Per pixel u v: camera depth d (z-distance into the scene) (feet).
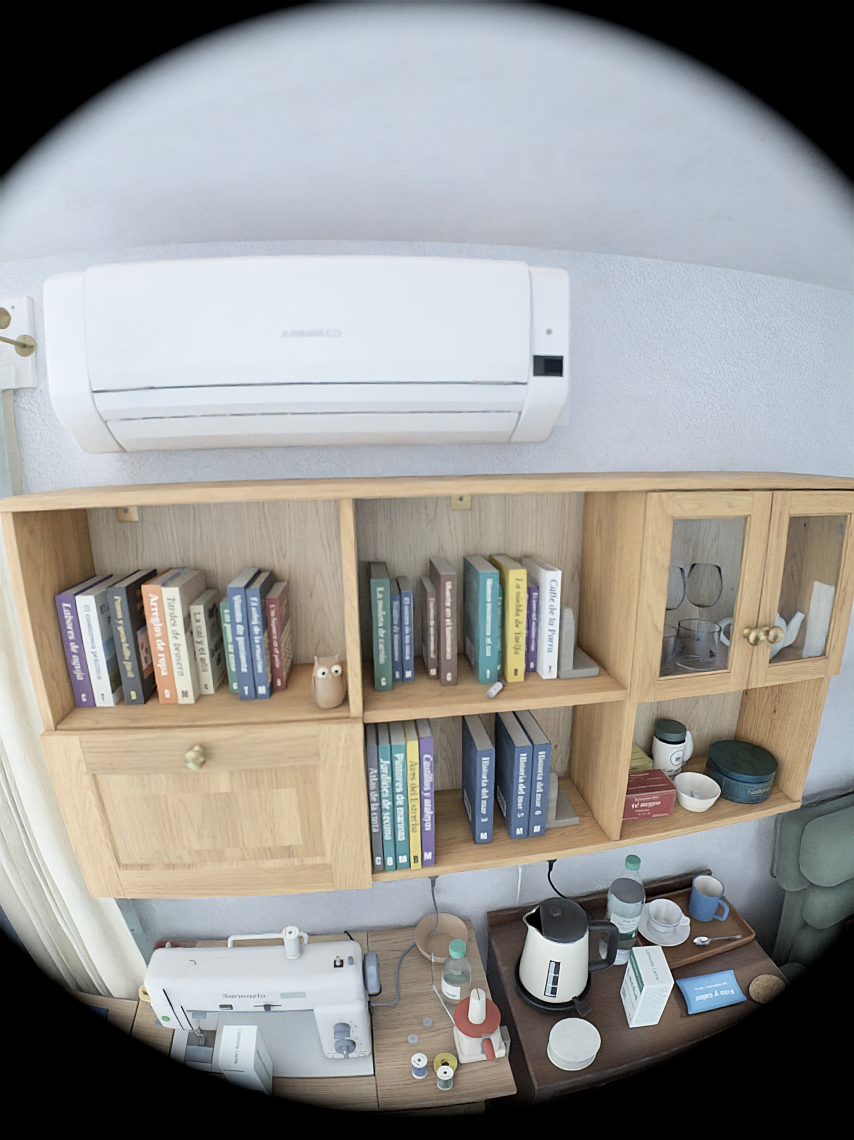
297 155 2.125
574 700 2.808
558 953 3.063
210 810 2.577
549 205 2.565
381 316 2.315
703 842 4.173
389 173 2.292
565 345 2.487
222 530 3.051
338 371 2.355
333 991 2.619
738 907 4.475
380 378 2.396
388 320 2.323
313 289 2.249
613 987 3.270
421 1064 2.591
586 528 3.303
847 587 2.834
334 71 1.673
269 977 2.617
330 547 3.160
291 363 2.310
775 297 3.231
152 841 2.574
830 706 4.060
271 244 2.776
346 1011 2.620
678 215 2.611
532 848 3.036
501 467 3.229
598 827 3.189
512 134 2.055
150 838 2.569
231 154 2.070
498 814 3.363
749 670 2.858
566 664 2.978
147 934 3.638
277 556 3.128
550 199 2.514
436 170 2.285
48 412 2.791
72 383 2.215
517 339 2.418
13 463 2.724
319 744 2.576
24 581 2.281
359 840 2.728
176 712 2.646
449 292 2.330
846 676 4.018
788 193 2.305
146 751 2.458
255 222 2.590
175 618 2.641
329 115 1.904
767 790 3.267
